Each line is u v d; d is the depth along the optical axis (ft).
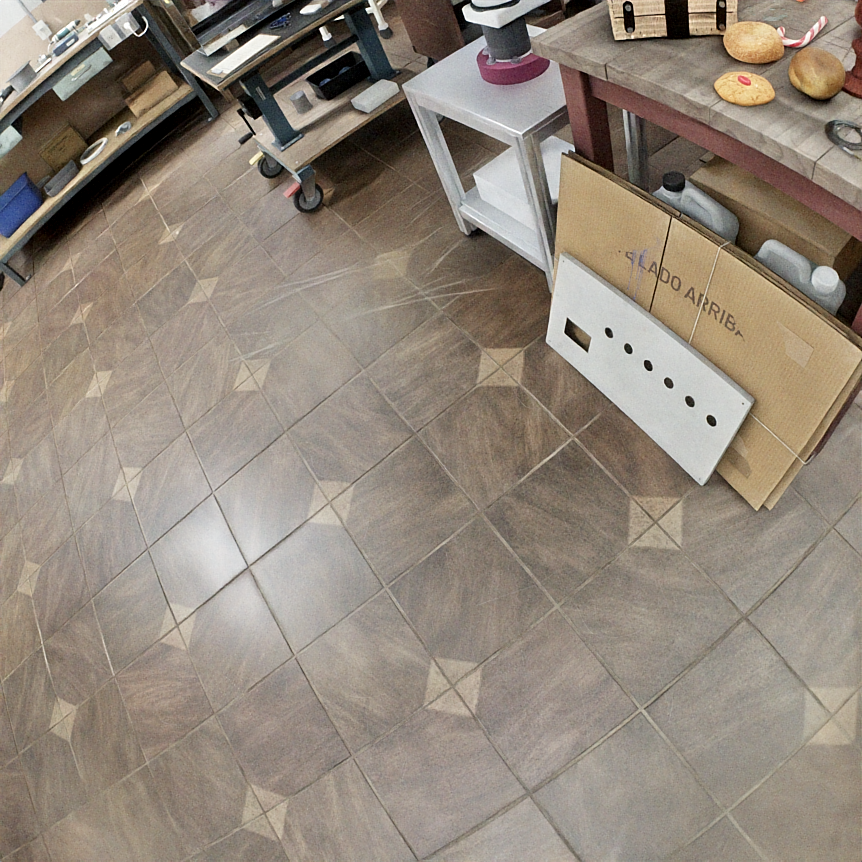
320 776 3.927
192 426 5.923
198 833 3.959
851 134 1.941
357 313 5.826
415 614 4.273
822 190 2.165
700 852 2.898
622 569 3.921
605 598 3.874
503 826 3.388
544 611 3.978
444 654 4.068
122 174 9.885
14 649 5.483
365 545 4.662
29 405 7.394
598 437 4.415
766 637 3.371
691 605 3.647
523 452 4.570
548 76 3.708
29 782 4.653
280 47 5.000
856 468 3.594
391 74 6.637
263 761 4.101
